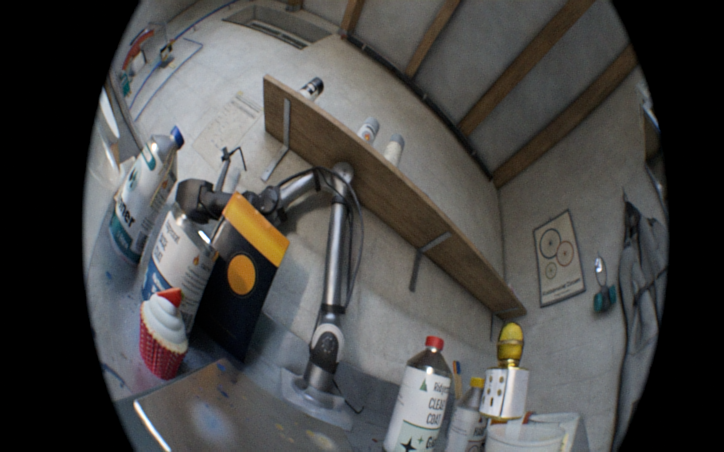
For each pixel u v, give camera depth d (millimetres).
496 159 1332
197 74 395
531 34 501
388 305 572
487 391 169
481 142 1307
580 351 309
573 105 542
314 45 811
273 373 299
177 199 226
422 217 553
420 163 873
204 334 185
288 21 884
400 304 593
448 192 922
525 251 909
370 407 423
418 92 1079
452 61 973
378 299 562
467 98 1116
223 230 254
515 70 687
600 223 353
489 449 123
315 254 510
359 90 837
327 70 780
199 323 187
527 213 978
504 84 793
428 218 544
